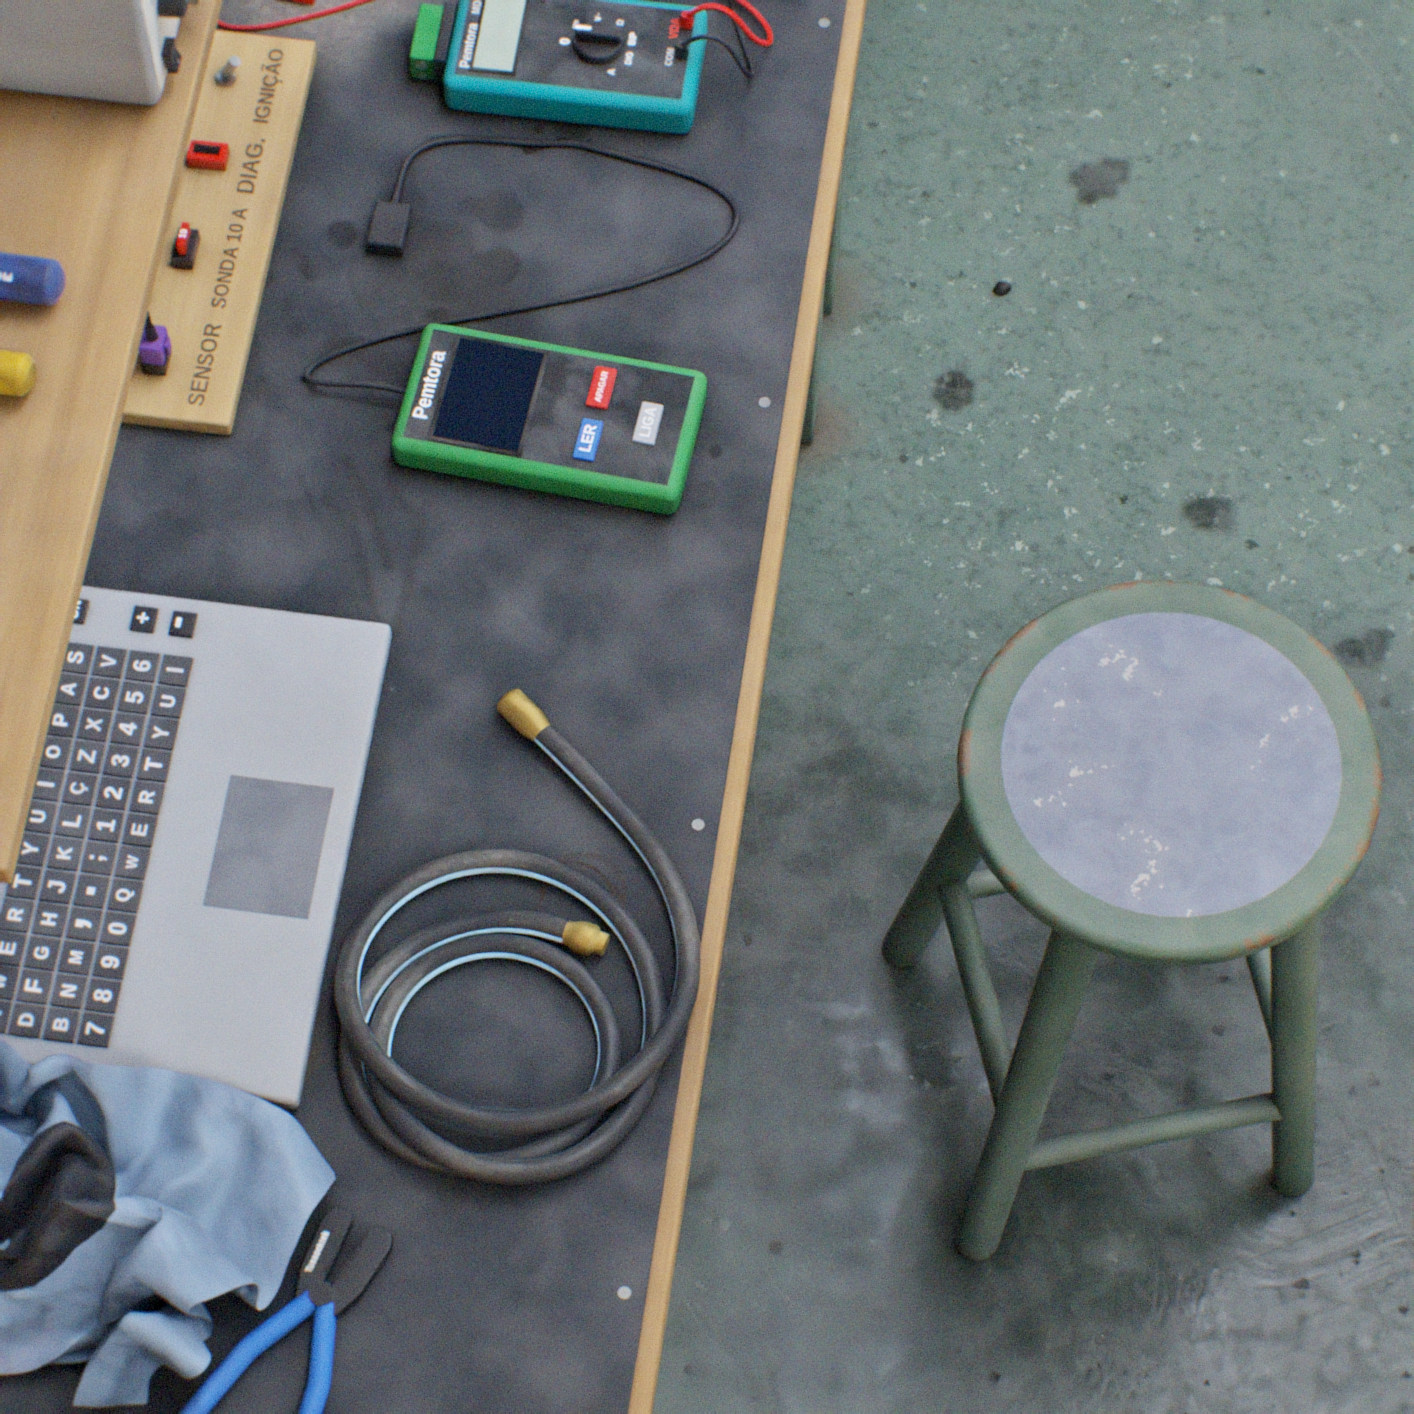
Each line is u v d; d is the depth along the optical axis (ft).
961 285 12.321
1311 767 9.445
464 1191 8.010
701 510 8.686
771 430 8.774
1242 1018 11.277
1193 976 11.331
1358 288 12.327
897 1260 10.962
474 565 8.624
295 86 9.098
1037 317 12.273
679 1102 8.109
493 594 8.594
